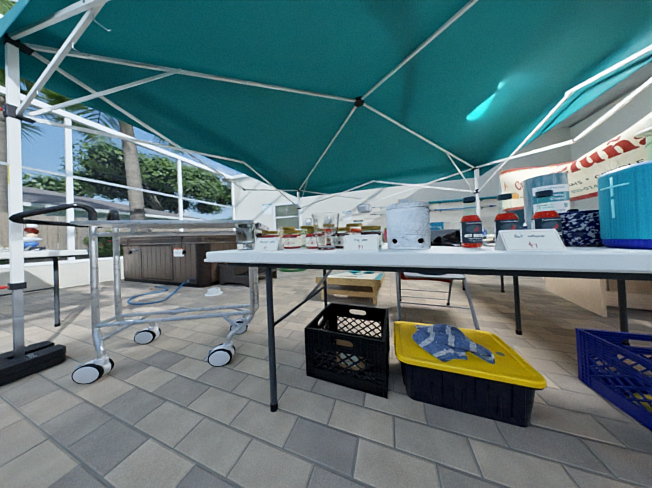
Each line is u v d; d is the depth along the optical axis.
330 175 3.098
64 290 2.376
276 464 0.473
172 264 2.492
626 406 0.580
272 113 1.668
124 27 0.876
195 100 1.373
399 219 0.501
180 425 0.581
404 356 0.638
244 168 2.371
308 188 3.623
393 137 2.201
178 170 4.049
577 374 0.749
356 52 1.201
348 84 1.555
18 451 0.518
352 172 2.961
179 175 4.054
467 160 2.546
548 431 0.536
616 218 0.359
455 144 2.174
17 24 0.847
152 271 2.649
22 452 0.515
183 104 1.385
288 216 4.831
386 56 1.267
